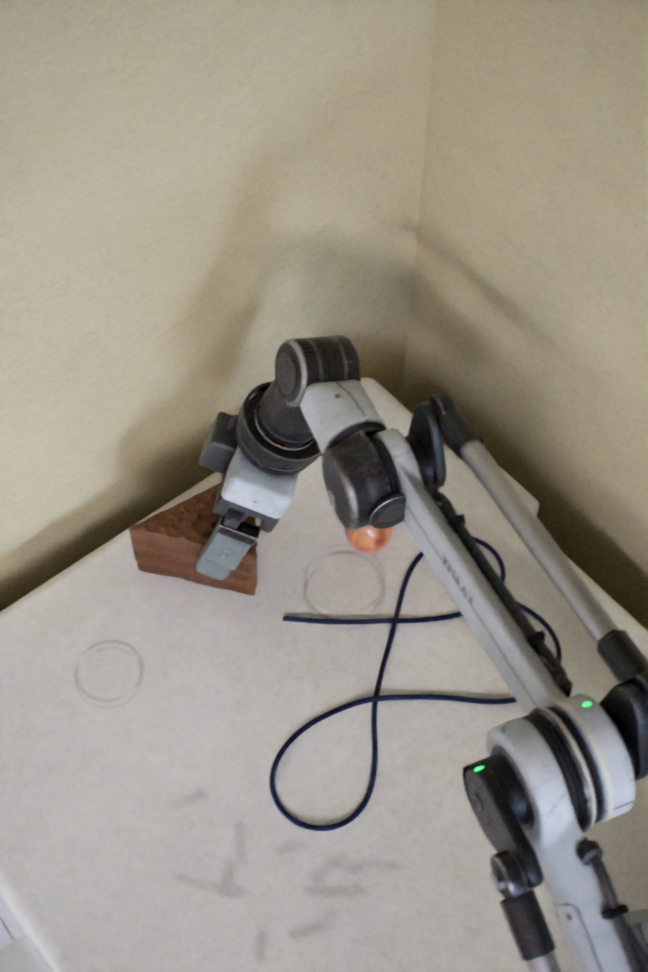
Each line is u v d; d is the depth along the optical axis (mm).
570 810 691
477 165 1135
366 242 1222
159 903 987
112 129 923
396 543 1166
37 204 923
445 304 1295
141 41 887
